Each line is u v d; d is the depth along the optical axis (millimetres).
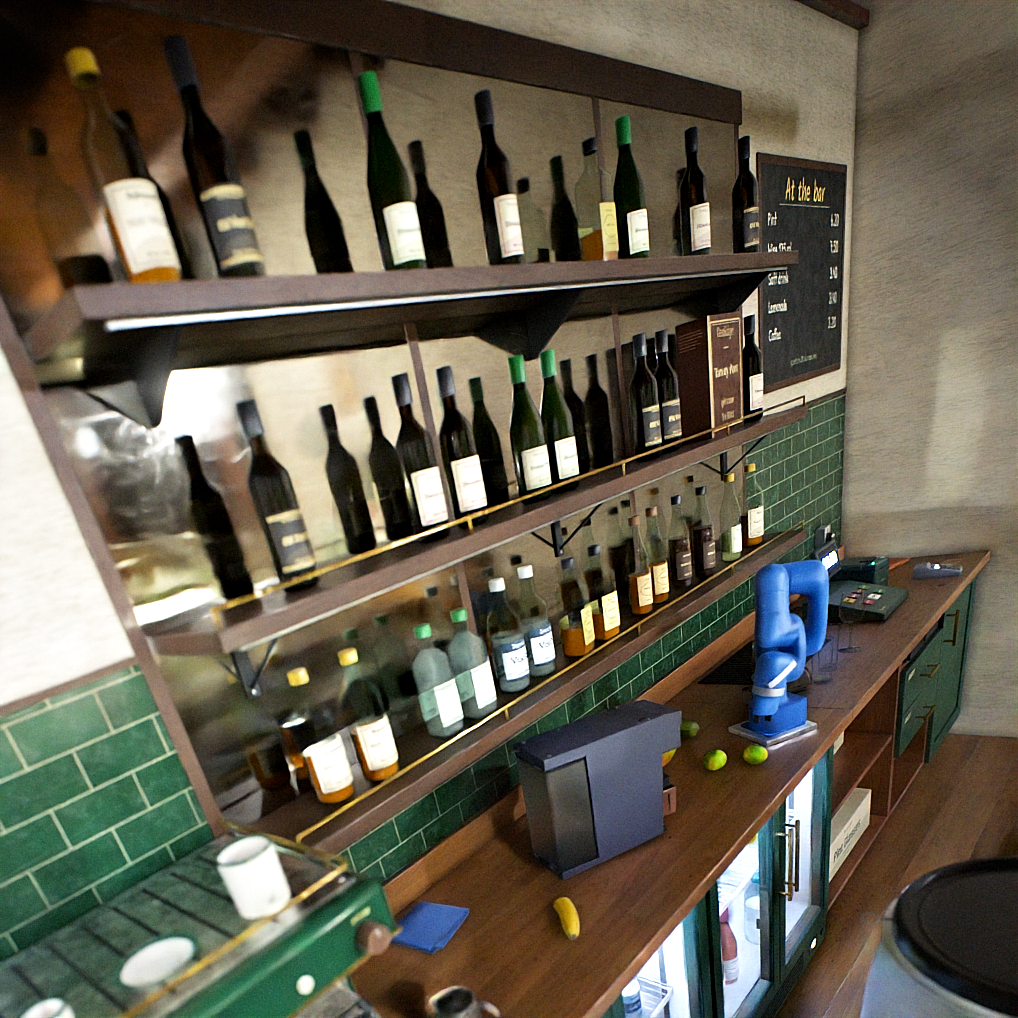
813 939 2458
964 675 3482
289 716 1454
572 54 1673
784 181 2497
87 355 1071
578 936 1508
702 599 2141
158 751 1274
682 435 2186
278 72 1209
